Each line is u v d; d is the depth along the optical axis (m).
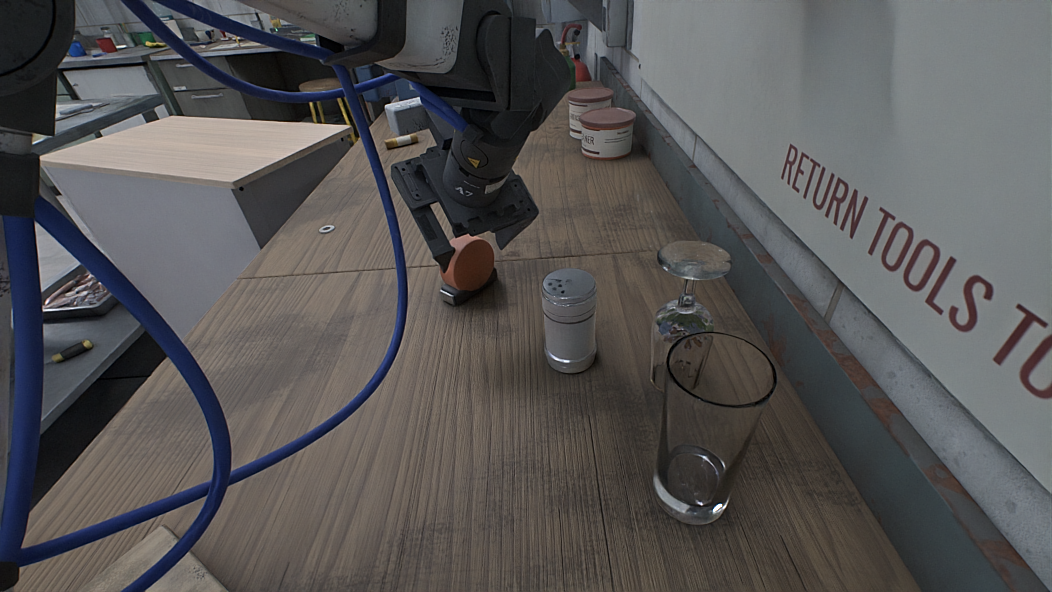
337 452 0.414
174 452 0.425
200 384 0.187
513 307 0.568
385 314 0.573
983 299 0.251
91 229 1.243
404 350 0.518
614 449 0.398
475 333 0.534
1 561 0.165
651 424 0.417
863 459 0.346
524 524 0.351
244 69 3.048
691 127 0.695
